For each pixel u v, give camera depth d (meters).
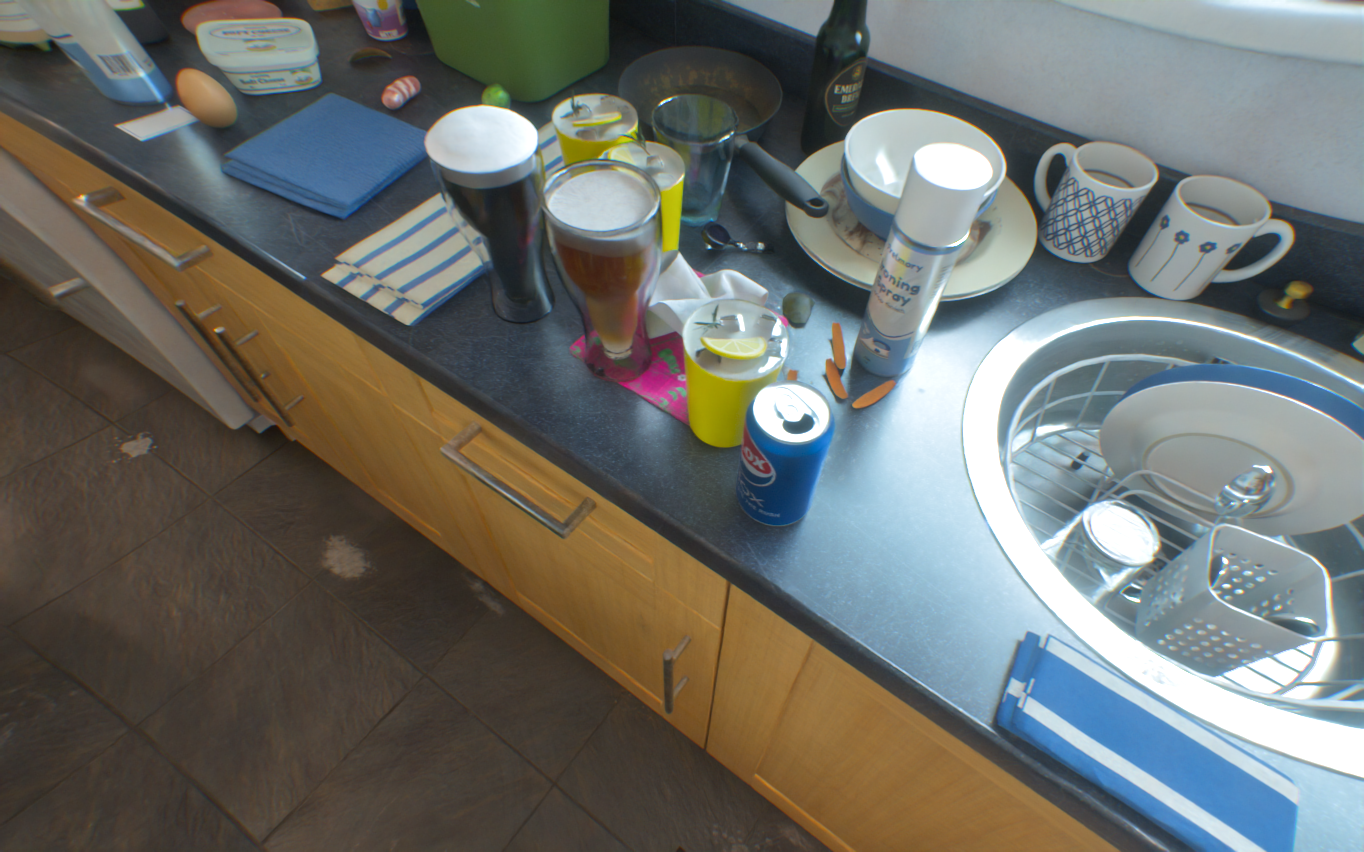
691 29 0.968
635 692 1.203
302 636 1.407
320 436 1.307
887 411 0.646
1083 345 0.744
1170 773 0.469
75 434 1.650
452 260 0.716
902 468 0.610
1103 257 0.786
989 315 0.725
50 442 1.636
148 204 0.903
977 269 0.723
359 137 0.825
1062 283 0.758
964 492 0.599
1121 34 0.710
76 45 0.798
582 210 0.523
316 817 1.233
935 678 0.506
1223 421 0.621
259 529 1.534
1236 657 0.609
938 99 0.834
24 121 0.848
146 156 0.795
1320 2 0.623
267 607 1.437
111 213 1.038
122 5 0.884
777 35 0.900
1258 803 0.462
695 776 1.294
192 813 1.236
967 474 0.609
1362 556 0.711
